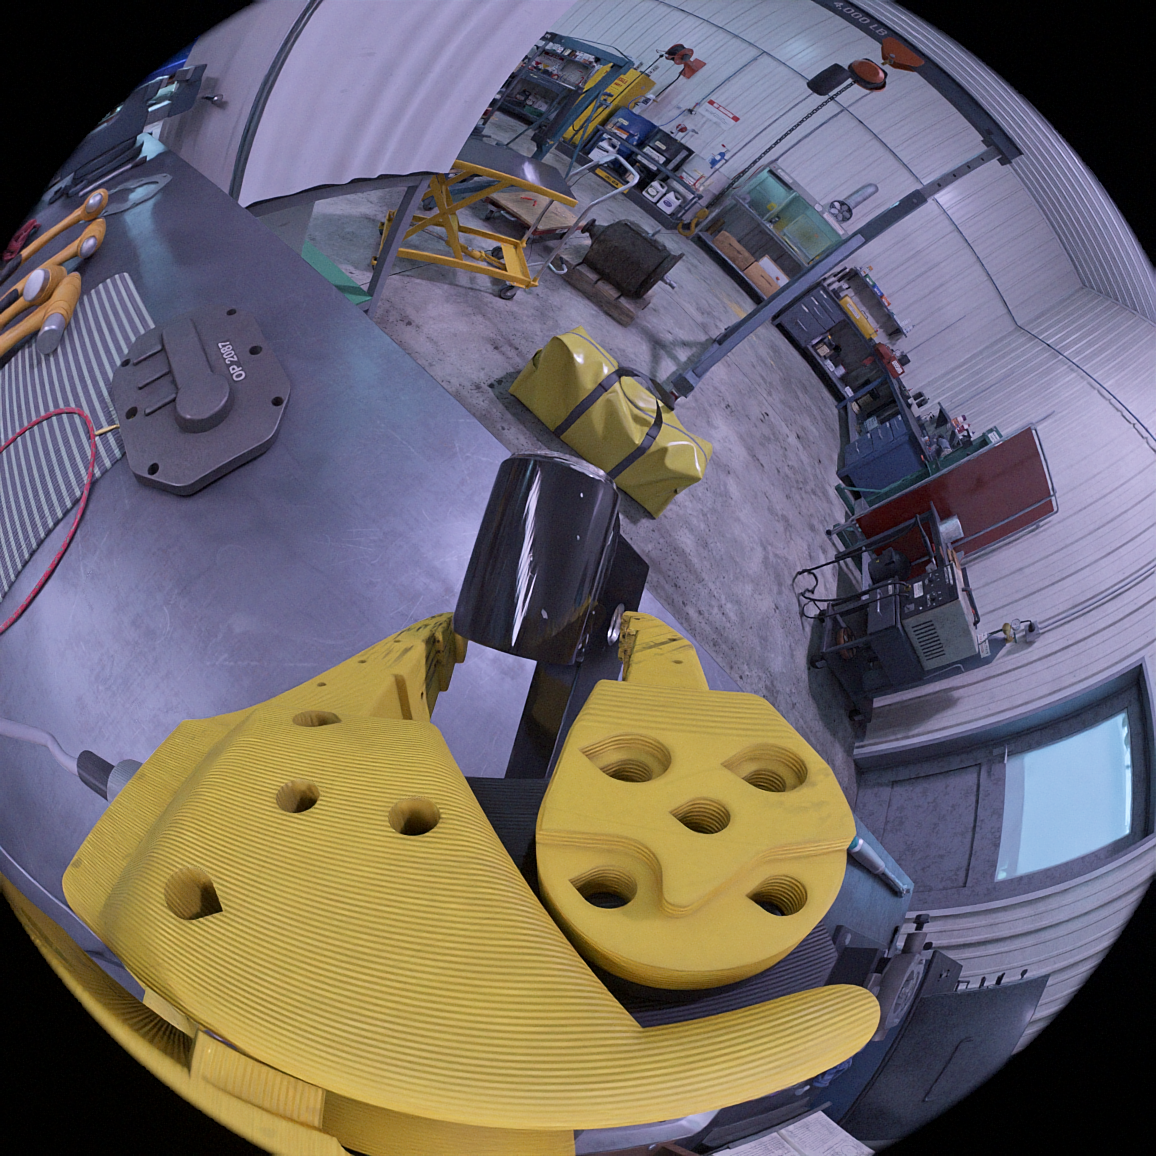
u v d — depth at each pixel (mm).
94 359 151
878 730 2176
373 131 500
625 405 1507
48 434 121
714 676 392
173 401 190
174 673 168
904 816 1716
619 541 99
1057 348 1979
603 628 103
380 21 176
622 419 1512
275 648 210
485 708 270
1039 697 1249
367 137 500
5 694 68
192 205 221
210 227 237
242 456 217
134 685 149
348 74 287
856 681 2209
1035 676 1350
